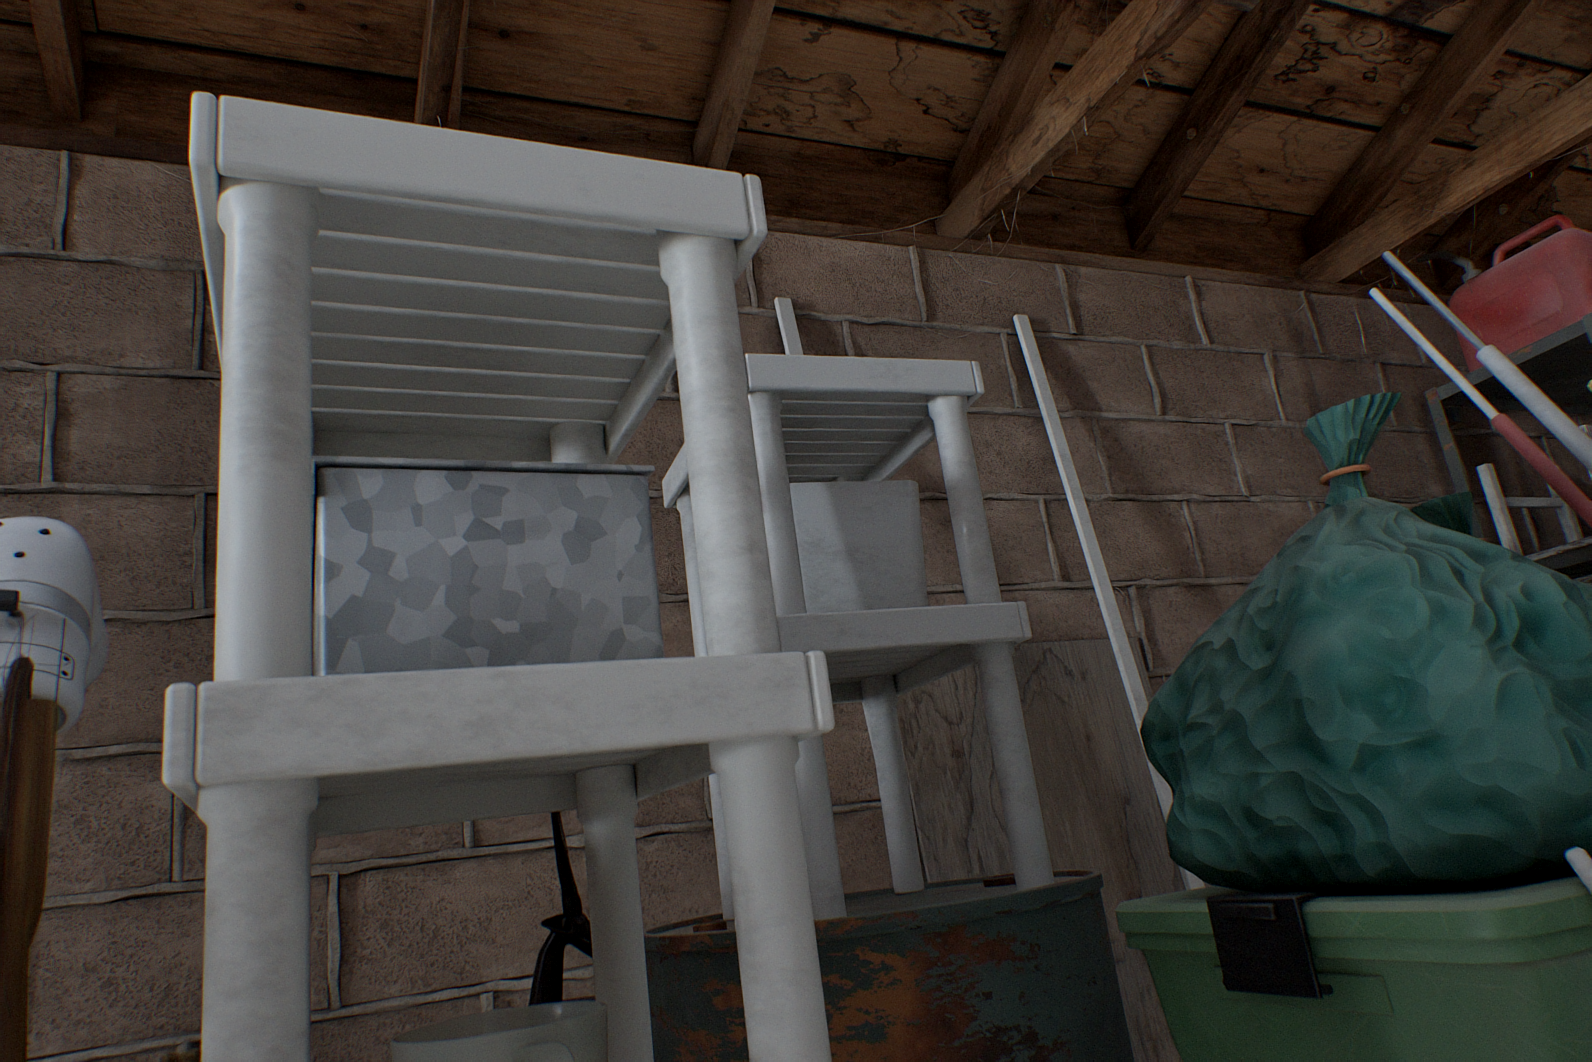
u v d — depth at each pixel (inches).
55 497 64.74
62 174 70.56
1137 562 95.09
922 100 98.67
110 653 63.28
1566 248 106.40
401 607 23.15
